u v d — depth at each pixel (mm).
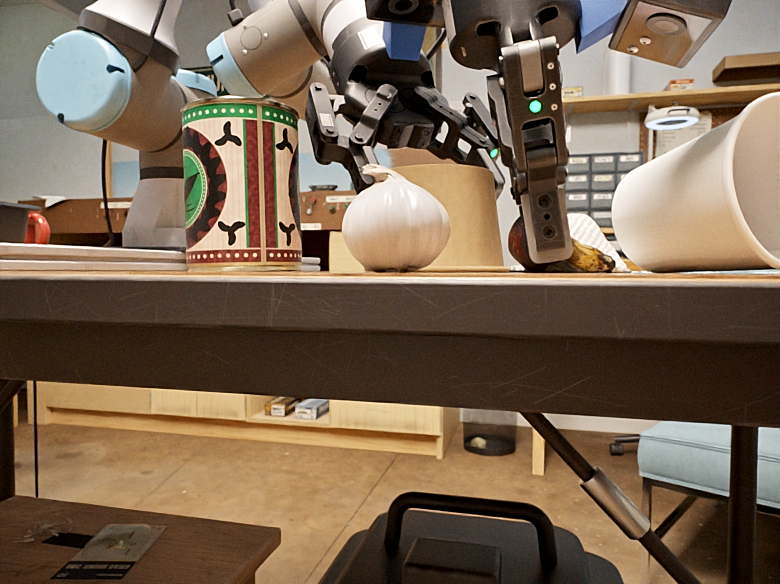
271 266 349
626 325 170
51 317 221
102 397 2628
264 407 2578
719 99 2411
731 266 325
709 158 305
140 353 259
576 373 213
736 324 163
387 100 401
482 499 607
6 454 825
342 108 412
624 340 171
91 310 217
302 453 2310
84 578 520
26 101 3388
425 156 2806
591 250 331
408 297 186
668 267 365
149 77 555
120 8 533
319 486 1959
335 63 438
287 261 357
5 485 825
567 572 574
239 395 2435
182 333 253
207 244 342
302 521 1686
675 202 326
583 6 307
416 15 387
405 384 229
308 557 1475
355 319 191
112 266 505
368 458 2253
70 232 2598
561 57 2644
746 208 374
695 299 166
